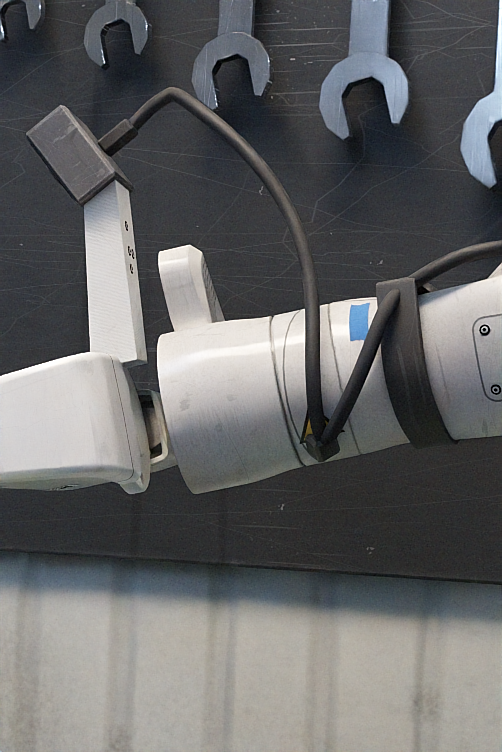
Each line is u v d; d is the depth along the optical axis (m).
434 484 0.928
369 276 0.947
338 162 0.958
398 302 0.718
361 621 0.951
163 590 0.993
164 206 0.993
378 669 0.946
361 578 0.952
